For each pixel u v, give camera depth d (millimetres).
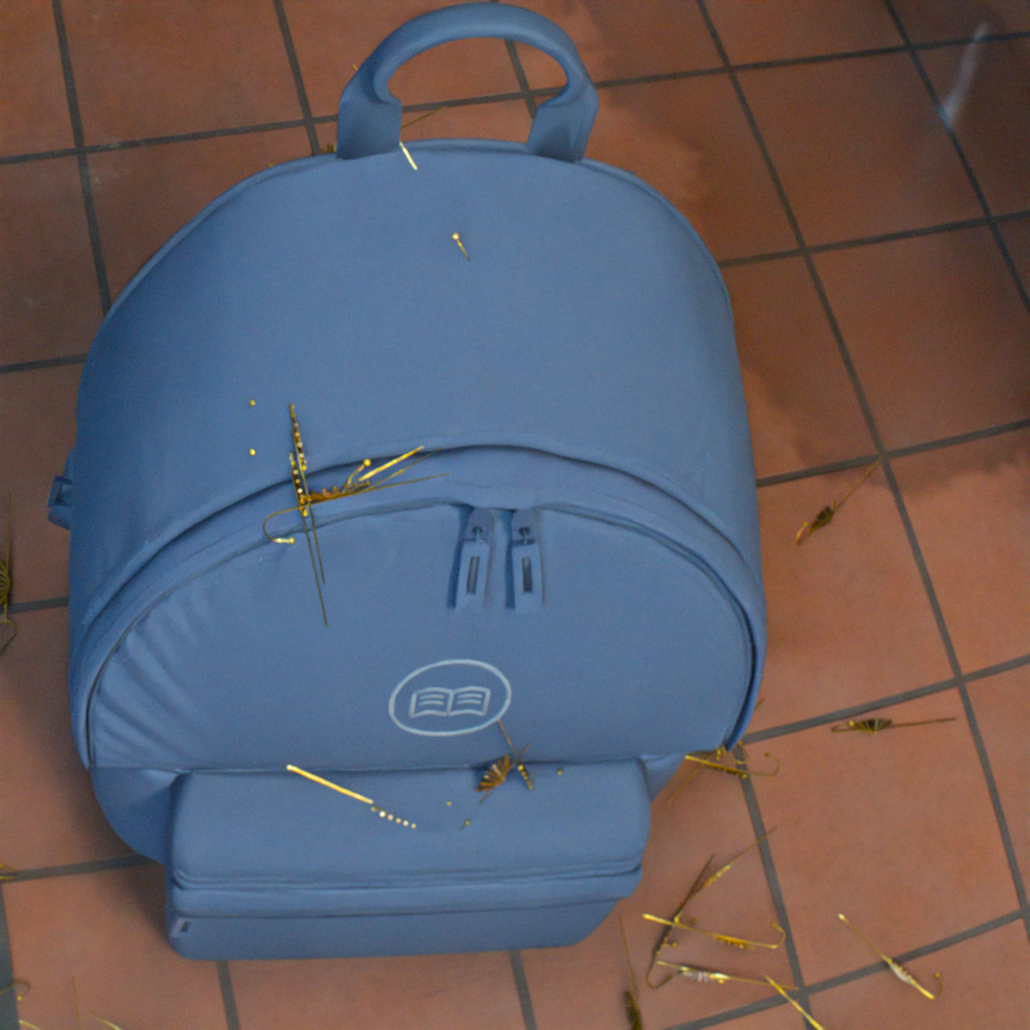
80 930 920
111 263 1169
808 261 1172
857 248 1179
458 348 704
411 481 695
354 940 868
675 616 739
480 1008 893
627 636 740
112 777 852
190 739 787
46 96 1248
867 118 1244
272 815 804
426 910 824
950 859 928
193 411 735
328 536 710
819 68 1271
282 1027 888
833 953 900
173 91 1251
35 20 1288
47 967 907
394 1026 888
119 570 754
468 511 703
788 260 1173
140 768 814
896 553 1046
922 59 1278
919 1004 876
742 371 1123
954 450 1087
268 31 1283
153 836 884
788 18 1298
